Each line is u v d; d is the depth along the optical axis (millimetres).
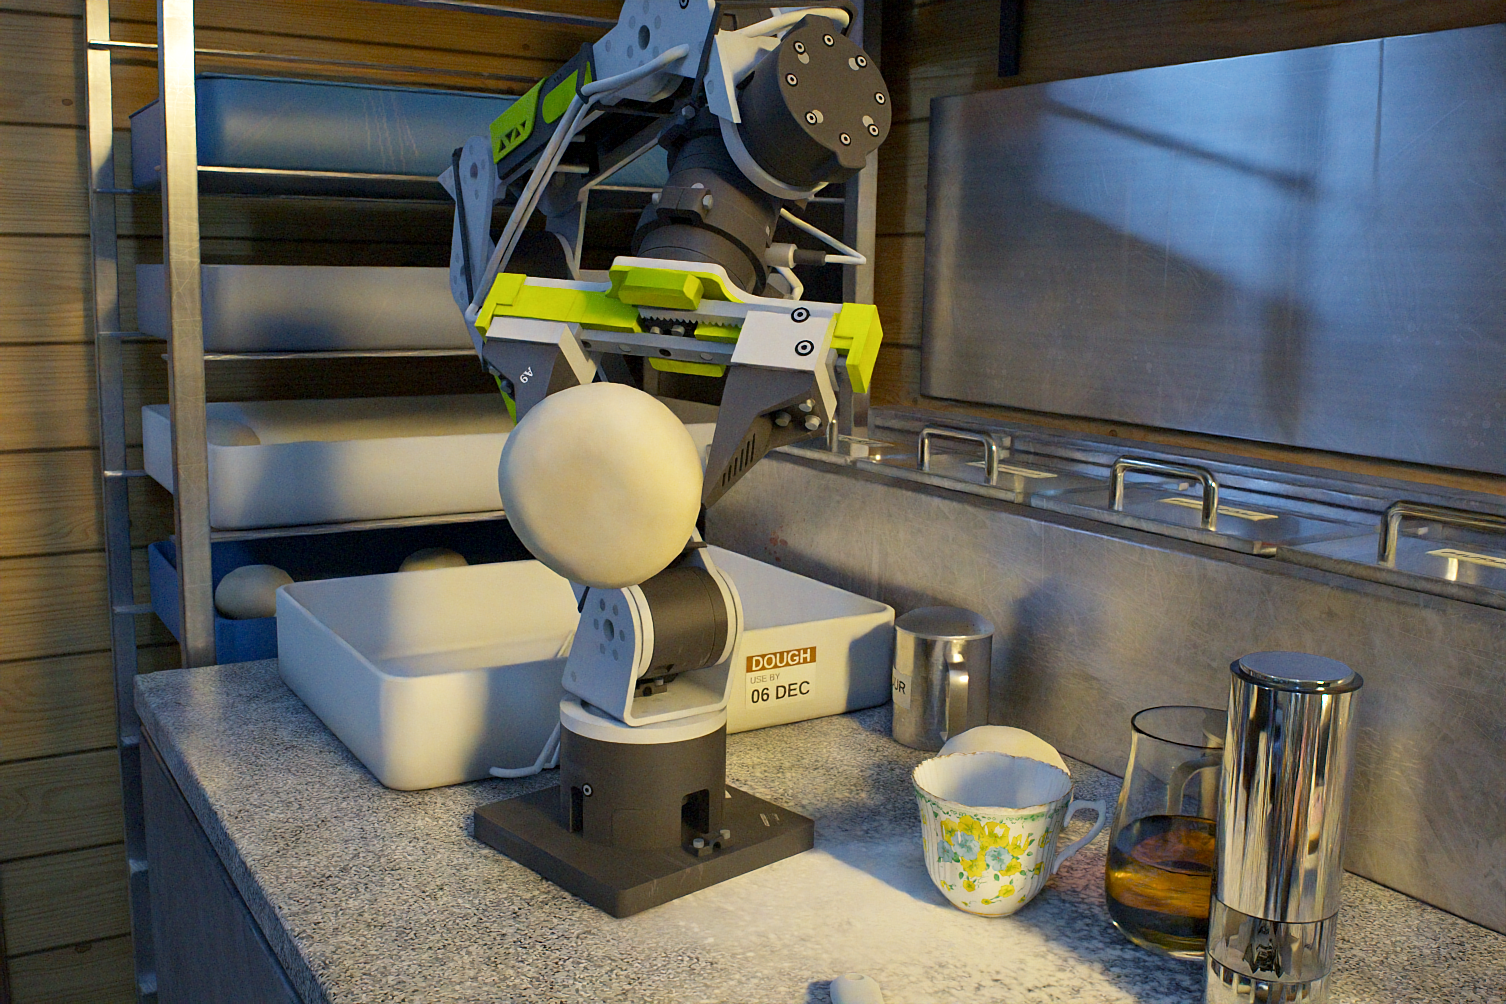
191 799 894
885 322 1536
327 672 961
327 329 1215
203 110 1142
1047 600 966
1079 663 944
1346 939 690
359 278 1224
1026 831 684
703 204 616
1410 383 1003
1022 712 995
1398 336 1008
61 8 1483
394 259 1724
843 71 610
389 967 646
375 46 1672
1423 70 975
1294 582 793
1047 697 973
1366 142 1018
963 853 692
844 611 1112
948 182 1422
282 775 887
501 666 883
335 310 1216
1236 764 576
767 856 766
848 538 1162
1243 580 823
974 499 1047
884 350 1541
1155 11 1185
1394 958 670
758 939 682
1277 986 574
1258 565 823
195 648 1149
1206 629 849
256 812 826
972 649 949
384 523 1253
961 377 1426
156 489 1611
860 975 623
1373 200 1017
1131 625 902
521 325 626
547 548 574
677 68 643
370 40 1668
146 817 1087
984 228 1381
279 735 963
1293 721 556
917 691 957
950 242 1426
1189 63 1152
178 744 940
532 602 1211
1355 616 760
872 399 1566
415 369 1760
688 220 630
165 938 1052
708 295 615
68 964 1631
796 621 1172
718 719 765
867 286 1466
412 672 1106
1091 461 1164
